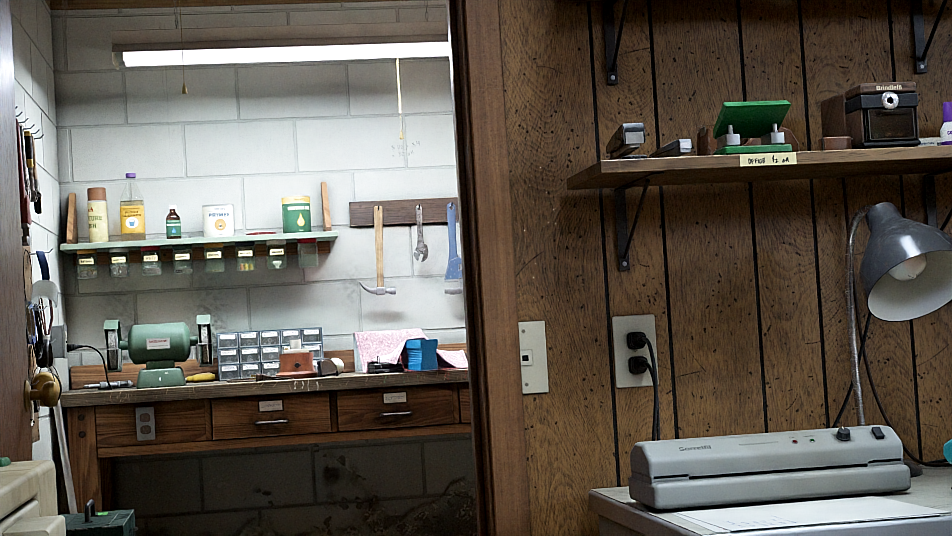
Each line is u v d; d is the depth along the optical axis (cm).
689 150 230.3
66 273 565.1
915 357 257.6
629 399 250.2
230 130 576.1
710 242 253.4
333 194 580.4
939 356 258.2
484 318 246.4
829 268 256.1
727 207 254.1
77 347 520.1
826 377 255.2
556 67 251.0
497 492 245.4
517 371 246.7
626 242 250.5
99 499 507.5
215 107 575.6
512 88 249.8
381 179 583.3
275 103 578.9
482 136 247.7
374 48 506.2
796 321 254.9
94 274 546.8
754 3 256.4
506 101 249.6
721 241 253.7
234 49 499.5
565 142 250.7
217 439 517.4
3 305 297.8
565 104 251.0
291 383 513.0
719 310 253.1
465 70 248.9
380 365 520.8
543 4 251.2
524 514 245.8
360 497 576.7
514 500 245.7
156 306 569.2
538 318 248.7
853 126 235.4
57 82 567.9
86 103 569.0
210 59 507.4
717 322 252.9
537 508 247.3
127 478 564.9
